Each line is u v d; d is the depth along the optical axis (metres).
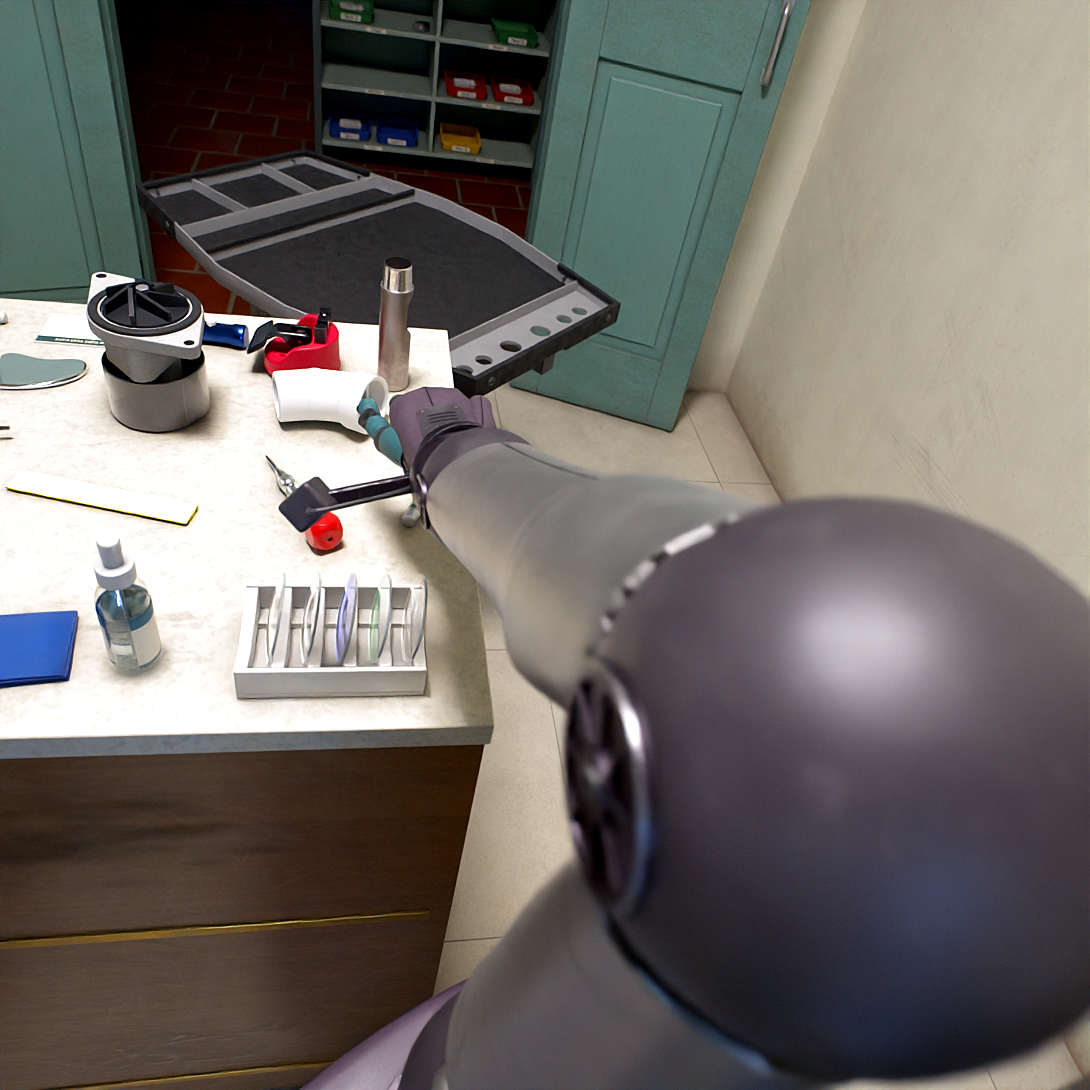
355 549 0.713
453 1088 0.304
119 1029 0.904
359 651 0.629
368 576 0.693
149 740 0.563
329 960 0.855
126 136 2.035
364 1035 1.022
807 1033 0.120
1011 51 1.563
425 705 0.609
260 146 3.675
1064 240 1.436
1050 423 1.456
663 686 0.130
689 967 0.127
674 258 2.209
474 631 0.667
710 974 0.124
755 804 0.115
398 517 0.750
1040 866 0.108
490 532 0.309
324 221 1.540
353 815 0.669
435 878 0.763
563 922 0.180
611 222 2.192
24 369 0.811
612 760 0.136
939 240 1.747
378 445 0.643
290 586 0.633
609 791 0.138
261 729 0.574
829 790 0.111
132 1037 0.925
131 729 0.559
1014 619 0.119
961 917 0.107
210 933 0.771
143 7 4.929
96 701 0.570
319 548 0.697
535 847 1.505
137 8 4.895
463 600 0.690
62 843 0.639
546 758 1.643
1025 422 1.510
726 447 2.533
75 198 2.013
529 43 3.421
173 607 0.638
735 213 2.096
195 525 0.704
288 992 0.898
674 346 2.359
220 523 0.710
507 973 0.237
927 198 1.787
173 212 1.498
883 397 1.921
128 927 0.747
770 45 1.857
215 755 0.589
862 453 1.997
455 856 0.740
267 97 4.145
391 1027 0.522
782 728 0.116
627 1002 0.162
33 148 1.903
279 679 0.580
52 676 0.572
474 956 1.352
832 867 0.110
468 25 3.539
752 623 0.125
